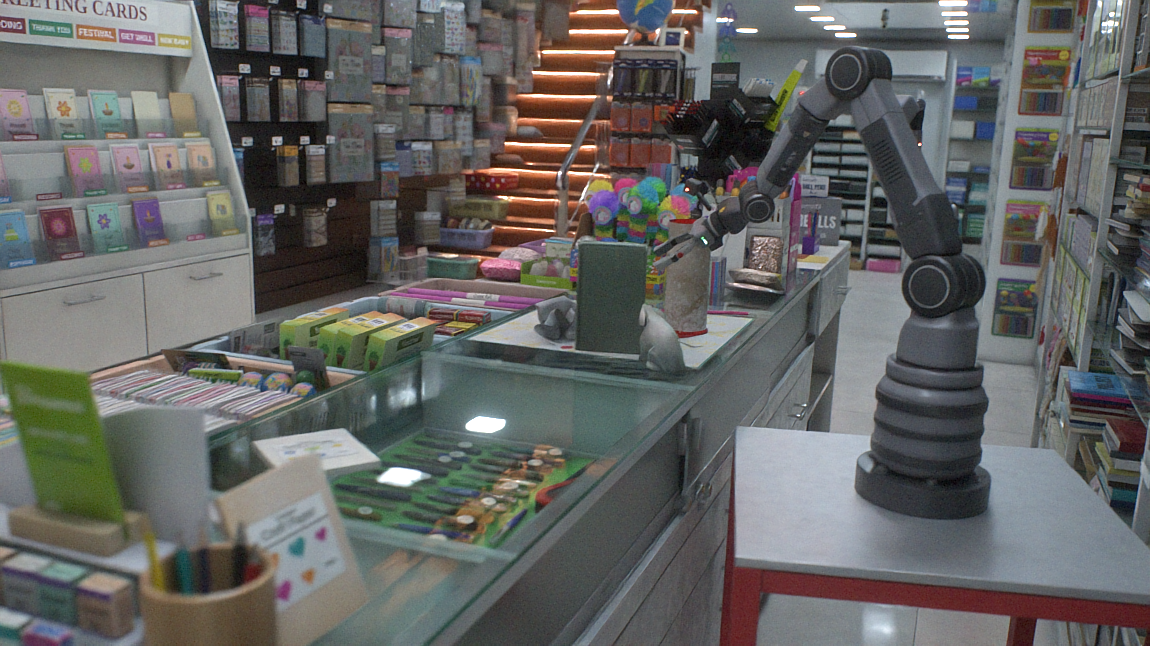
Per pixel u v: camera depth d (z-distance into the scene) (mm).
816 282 2967
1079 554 1375
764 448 1779
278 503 845
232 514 800
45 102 3370
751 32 10953
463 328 2186
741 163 3291
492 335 2004
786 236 2827
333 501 902
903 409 1490
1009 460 1754
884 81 1541
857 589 1324
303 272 5017
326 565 873
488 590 965
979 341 5696
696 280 2036
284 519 845
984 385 5165
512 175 6409
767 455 1742
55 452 790
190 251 3778
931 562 1337
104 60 3738
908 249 1504
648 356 1780
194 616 654
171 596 654
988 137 10935
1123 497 2051
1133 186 2270
